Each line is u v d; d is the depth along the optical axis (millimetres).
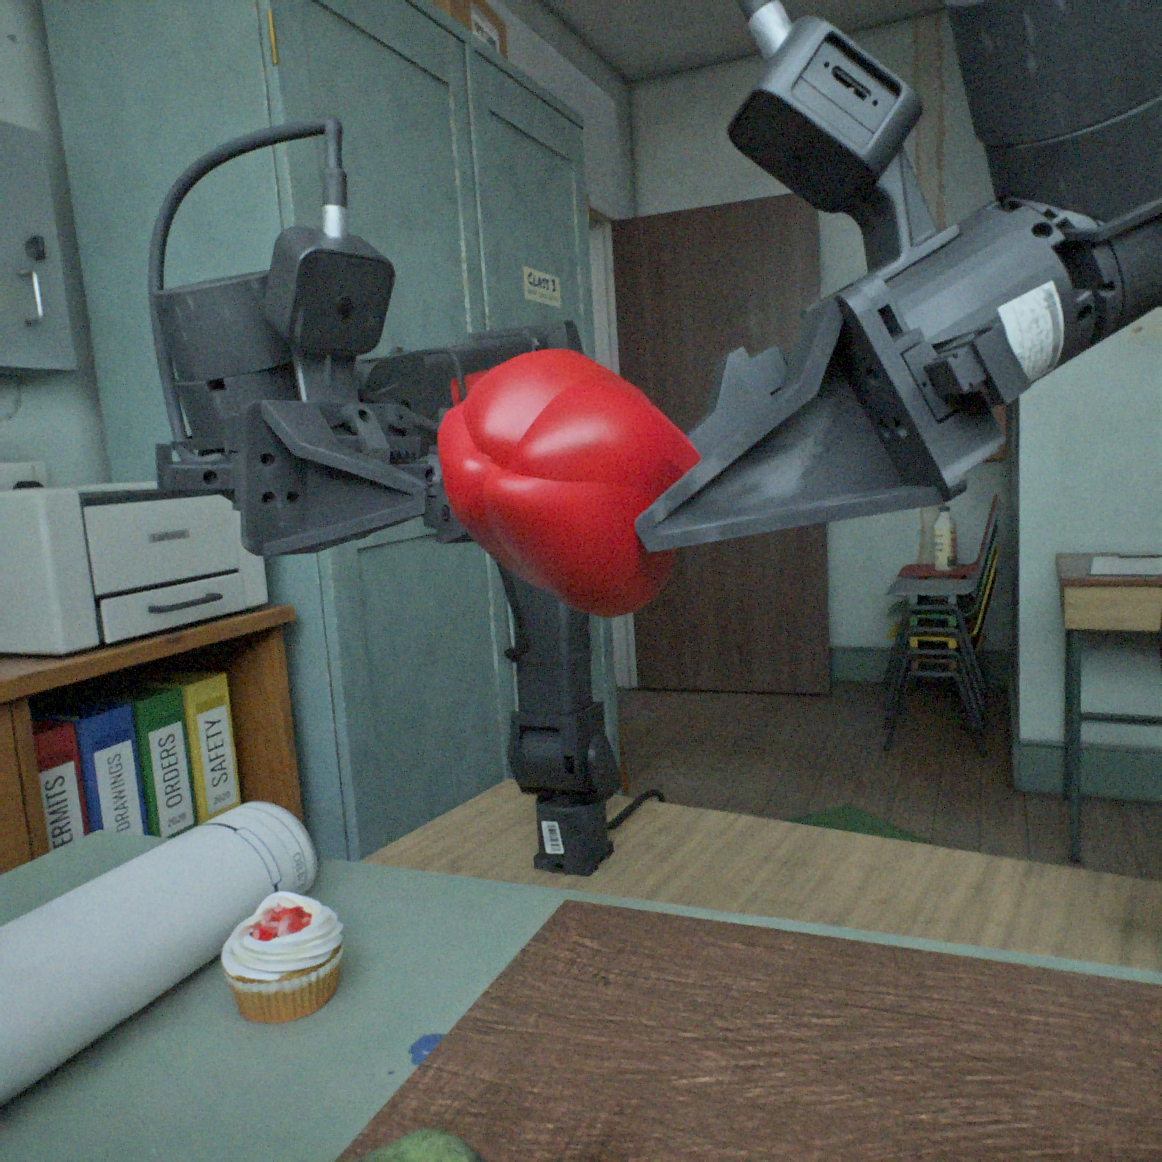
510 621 2072
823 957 561
